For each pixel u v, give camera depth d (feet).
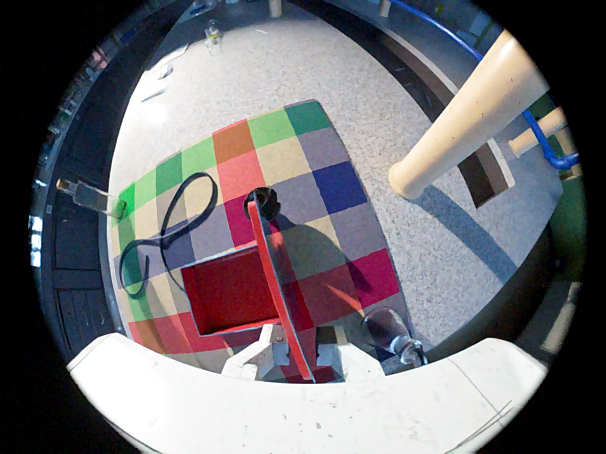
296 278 0.858
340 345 0.259
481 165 1.359
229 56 1.218
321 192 0.932
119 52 2.392
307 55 1.181
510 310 3.313
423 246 0.892
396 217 0.920
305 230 0.899
